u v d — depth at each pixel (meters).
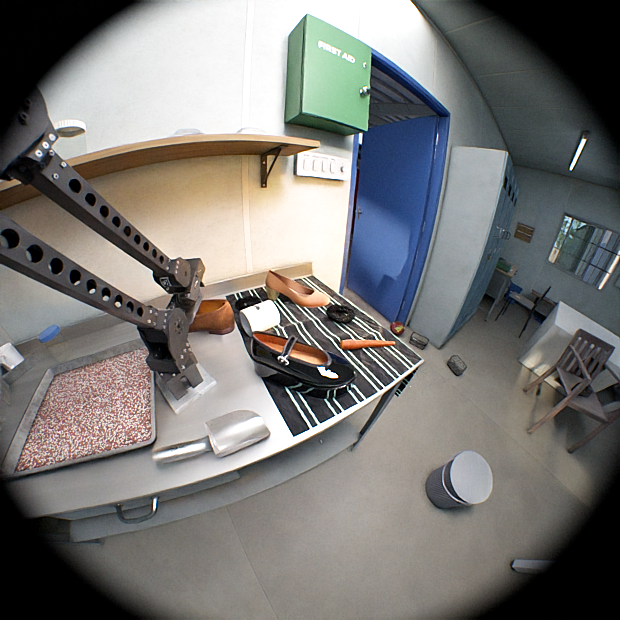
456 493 0.509
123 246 0.222
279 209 0.736
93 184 0.329
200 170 0.508
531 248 2.174
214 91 0.367
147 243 0.268
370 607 0.273
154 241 0.545
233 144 0.394
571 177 1.163
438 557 0.401
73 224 0.342
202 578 0.337
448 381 1.362
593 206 1.023
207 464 0.272
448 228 1.311
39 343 0.369
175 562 0.363
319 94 0.420
